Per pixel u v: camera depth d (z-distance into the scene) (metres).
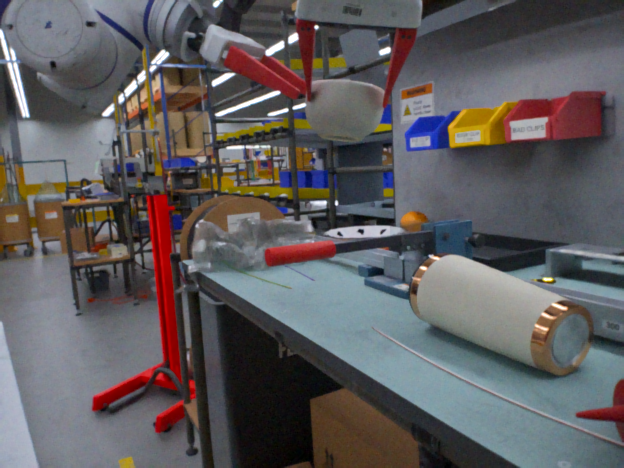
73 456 1.947
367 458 1.070
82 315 3.932
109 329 3.534
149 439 2.049
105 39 0.583
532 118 0.898
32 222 7.851
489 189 1.089
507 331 0.455
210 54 0.634
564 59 0.902
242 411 1.327
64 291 4.795
